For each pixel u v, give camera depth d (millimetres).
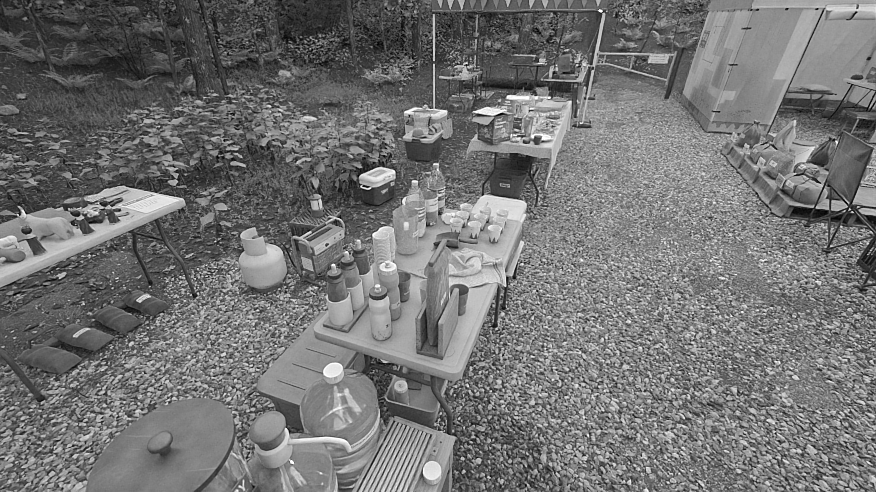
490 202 2682
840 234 3630
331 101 8638
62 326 2411
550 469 1746
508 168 4076
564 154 5751
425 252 1958
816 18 5662
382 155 4777
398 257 1917
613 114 8114
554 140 3744
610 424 1944
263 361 2297
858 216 3566
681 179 4874
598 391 2117
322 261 2958
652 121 7584
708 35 7822
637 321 2598
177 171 4607
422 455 1371
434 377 1543
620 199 4329
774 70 6087
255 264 2690
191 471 665
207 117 4655
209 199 3280
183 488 641
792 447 1845
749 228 3753
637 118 7806
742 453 1824
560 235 3622
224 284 2938
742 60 6169
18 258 1874
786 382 2173
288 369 1855
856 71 7953
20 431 1920
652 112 8274
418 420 1911
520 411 2007
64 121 6836
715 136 6567
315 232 2973
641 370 2238
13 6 10828
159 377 2203
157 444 671
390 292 1446
